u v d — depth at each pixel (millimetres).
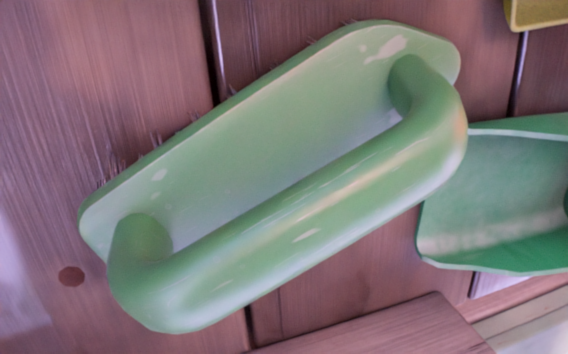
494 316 446
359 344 262
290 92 151
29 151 170
